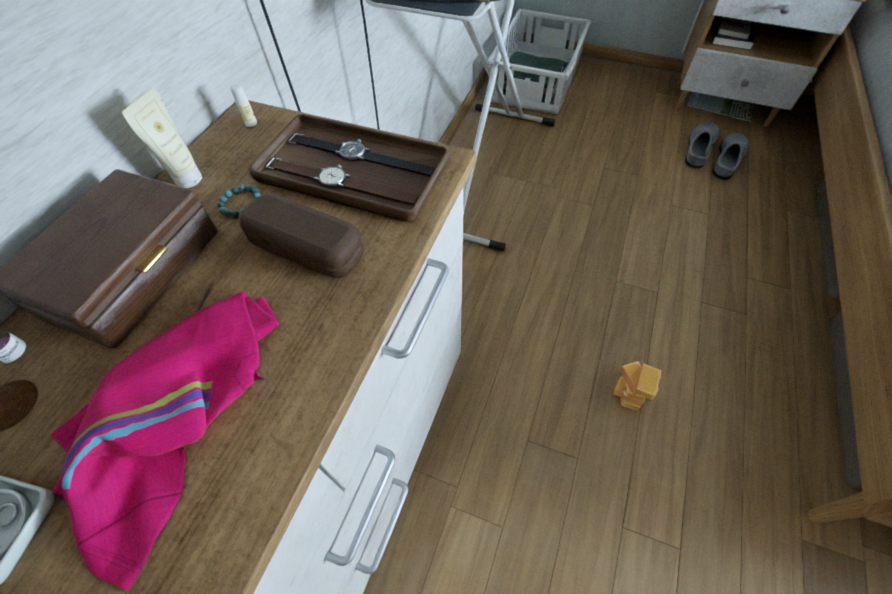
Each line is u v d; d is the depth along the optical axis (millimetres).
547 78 2036
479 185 1825
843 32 1685
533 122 2049
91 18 549
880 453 950
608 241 1649
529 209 1745
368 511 661
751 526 1123
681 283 1539
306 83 975
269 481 441
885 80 1426
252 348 510
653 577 1067
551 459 1224
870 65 1531
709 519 1134
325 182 658
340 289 568
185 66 690
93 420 437
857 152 1367
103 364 515
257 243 590
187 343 503
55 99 539
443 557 1099
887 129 1337
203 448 460
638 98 2140
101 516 413
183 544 411
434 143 724
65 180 576
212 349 503
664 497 1165
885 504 899
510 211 1741
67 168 574
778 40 1845
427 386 968
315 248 542
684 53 2199
